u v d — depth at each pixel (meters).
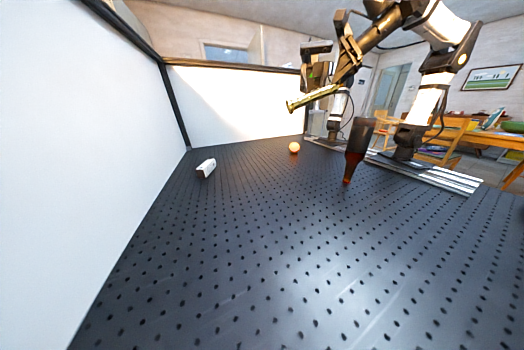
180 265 0.223
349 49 0.359
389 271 0.206
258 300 0.180
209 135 0.924
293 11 1.965
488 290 0.174
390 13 0.299
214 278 0.205
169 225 0.303
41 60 0.171
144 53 0.519
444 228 0.272
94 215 0.209
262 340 0.147
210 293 0.188
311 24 2.304
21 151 0.138
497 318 0.147
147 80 0.503
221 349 0.141
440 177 0.449
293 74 0.998
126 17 1.222
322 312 0.167
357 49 0.350
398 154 0.536
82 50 0.241
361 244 0.250
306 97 0.430
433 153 1.384
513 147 1.024
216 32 2.045
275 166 0.592
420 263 0.213
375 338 0.144
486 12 1.817
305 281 0.199
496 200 0.344
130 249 0.249
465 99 2.500
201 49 2.049
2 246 0.111
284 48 2.572
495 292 0.170
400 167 0.496
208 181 0.486
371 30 0.328
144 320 0.163
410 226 0.282
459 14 1.917
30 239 0.131
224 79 0.821
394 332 0.147
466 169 1.936
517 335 0.132
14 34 0.143
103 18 0.307
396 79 4.483
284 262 0.225
